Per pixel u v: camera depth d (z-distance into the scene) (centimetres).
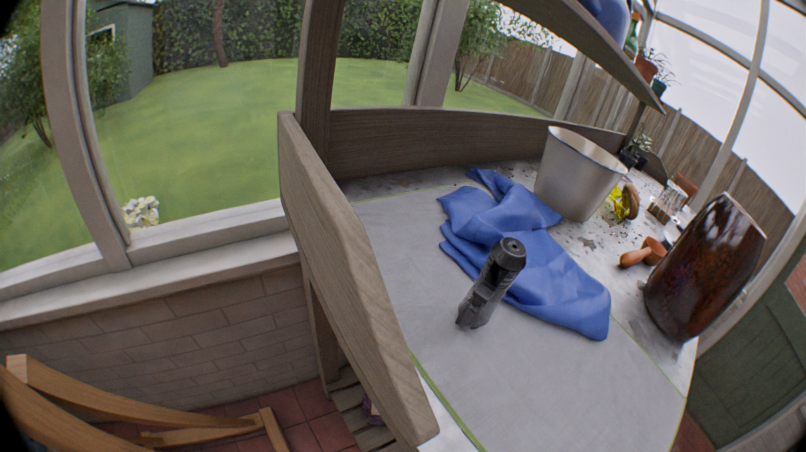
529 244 35.8
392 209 37.4
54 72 8.9
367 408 55.8
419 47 44.0
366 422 67.6
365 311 15.3
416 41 45.9
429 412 14.7
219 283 44.9
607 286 33.6
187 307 42.8
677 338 24.8
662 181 98.8
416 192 41.9
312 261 25.2
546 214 43.2
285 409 79.6
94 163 21.3
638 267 39.1
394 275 28.6
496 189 47.3
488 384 20.5
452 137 47.3
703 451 55.1
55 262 20.1
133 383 41.2
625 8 30.8
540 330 26.0
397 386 14.5
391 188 41.6
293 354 75.0
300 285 58.4
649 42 87.3
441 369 21.2
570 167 41.0
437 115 42.5
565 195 43.8
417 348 22.5
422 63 45.8
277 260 46.0
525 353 23.5
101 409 8.7
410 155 44.8
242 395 75.2
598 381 21.2
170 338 43.5
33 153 112.4
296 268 54.7
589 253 39.2
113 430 37.2
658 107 74.7
